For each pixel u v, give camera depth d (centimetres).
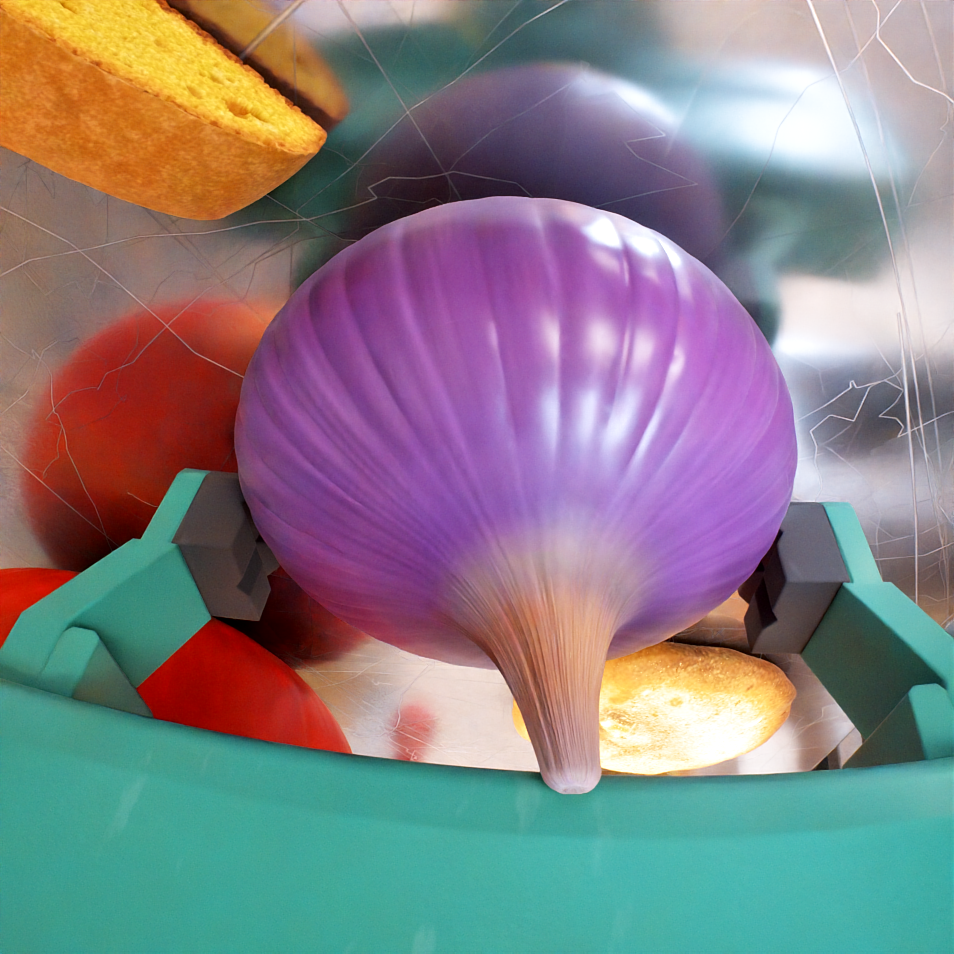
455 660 9.2
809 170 8.6
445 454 6.6
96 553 19.4
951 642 7.0
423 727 24.1
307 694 17.3
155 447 15.2
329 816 5.4
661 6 7.5
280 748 6.1
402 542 7.3
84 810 5.3
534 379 6.3
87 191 10.7
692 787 5.5
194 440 14.7
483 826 5.3
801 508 9.2
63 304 12.6
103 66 6.9
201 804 5.5
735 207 9.2
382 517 7.2
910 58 7.2
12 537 20.0
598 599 6.6
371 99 9.0
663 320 6.4
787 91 7.9
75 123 7.5
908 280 9.3
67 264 11.9
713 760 19.8
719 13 7.4
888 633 7.4
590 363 6.3
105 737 6.0
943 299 9.4
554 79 8.5
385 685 21.9
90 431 15.2
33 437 15.9
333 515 7.5
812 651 8.9
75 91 7.1
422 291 6.6
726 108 8.3
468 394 6.4
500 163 9.4
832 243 9.2
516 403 6.4
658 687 16.8
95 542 18.9
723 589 8.0
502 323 6.3
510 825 5.3
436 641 8.5
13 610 14.0
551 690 6.0
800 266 9.6
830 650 8.5
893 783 5.1
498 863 5.0
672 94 8.3
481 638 7.0
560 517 6.7
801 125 8.2
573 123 8.8
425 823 5.3
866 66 7.4
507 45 8.2
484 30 8.2
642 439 6.4
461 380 6.4
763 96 8.0
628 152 9.0
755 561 8.0
